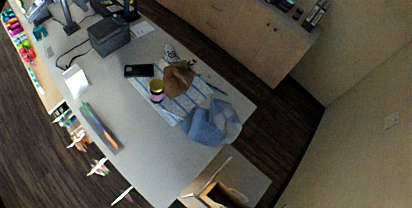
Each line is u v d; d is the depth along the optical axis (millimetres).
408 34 1149
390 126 878
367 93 1447
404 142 706
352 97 1731
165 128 868
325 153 1510
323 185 1181
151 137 833
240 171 1261
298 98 2399
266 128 2077
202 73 1057
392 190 604
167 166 792
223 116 932
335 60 1850
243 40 2088
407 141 691
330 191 1051
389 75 1213
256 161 1874
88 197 1355
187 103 947
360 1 1284
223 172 1233
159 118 883
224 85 1053
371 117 1162
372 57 1506
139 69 971
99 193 1401
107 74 922
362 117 1297
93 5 1081
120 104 868
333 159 1315
